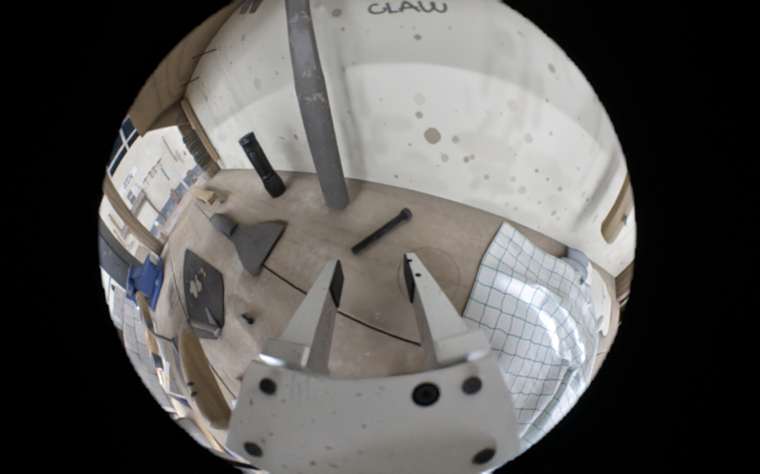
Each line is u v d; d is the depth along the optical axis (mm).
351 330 134
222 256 205
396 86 113
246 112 194
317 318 77
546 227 136
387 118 147
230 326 141
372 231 189
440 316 69
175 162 2499
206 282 179
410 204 203
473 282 139
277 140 236
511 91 63
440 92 101
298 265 178
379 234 176
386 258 168
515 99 67
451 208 191
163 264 235
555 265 107
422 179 195
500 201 158
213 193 256
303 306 85
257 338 133
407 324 130
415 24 50
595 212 58
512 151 107
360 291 153
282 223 218
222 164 422
